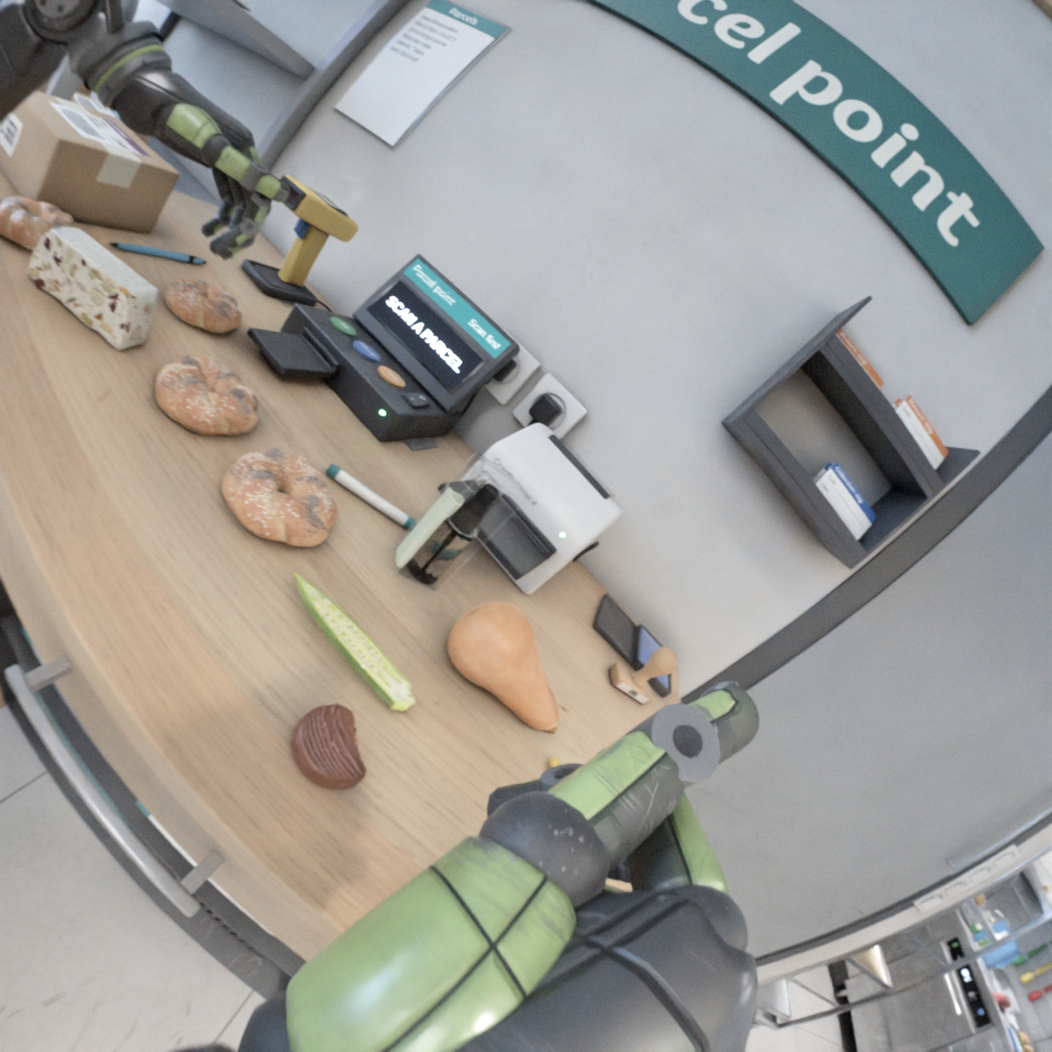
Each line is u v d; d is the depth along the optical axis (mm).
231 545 246
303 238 508
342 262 651
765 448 488
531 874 51
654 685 559
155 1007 380
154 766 150
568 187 538
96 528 176
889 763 648
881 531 489
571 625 520
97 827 477
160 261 360
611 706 457
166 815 207
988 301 413
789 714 674
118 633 159
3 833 375
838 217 457
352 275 653
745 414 483
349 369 462
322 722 205
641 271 552
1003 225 368
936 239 412
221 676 190
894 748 639
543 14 445
